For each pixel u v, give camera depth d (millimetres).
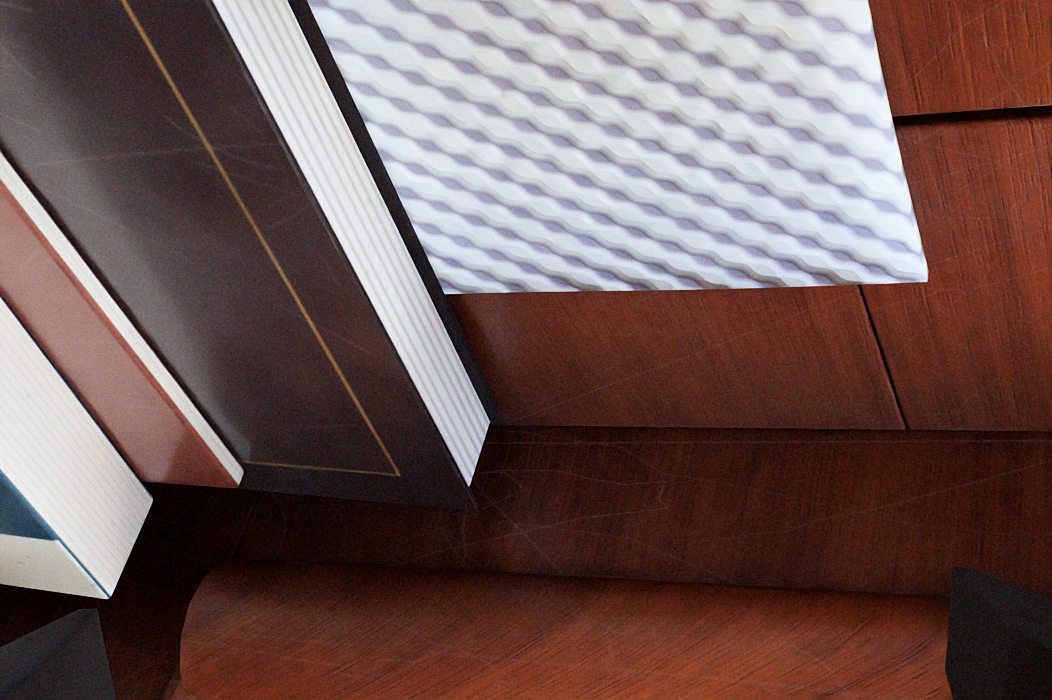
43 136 251
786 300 275
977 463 290
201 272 271
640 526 308
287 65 242
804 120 236
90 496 313
